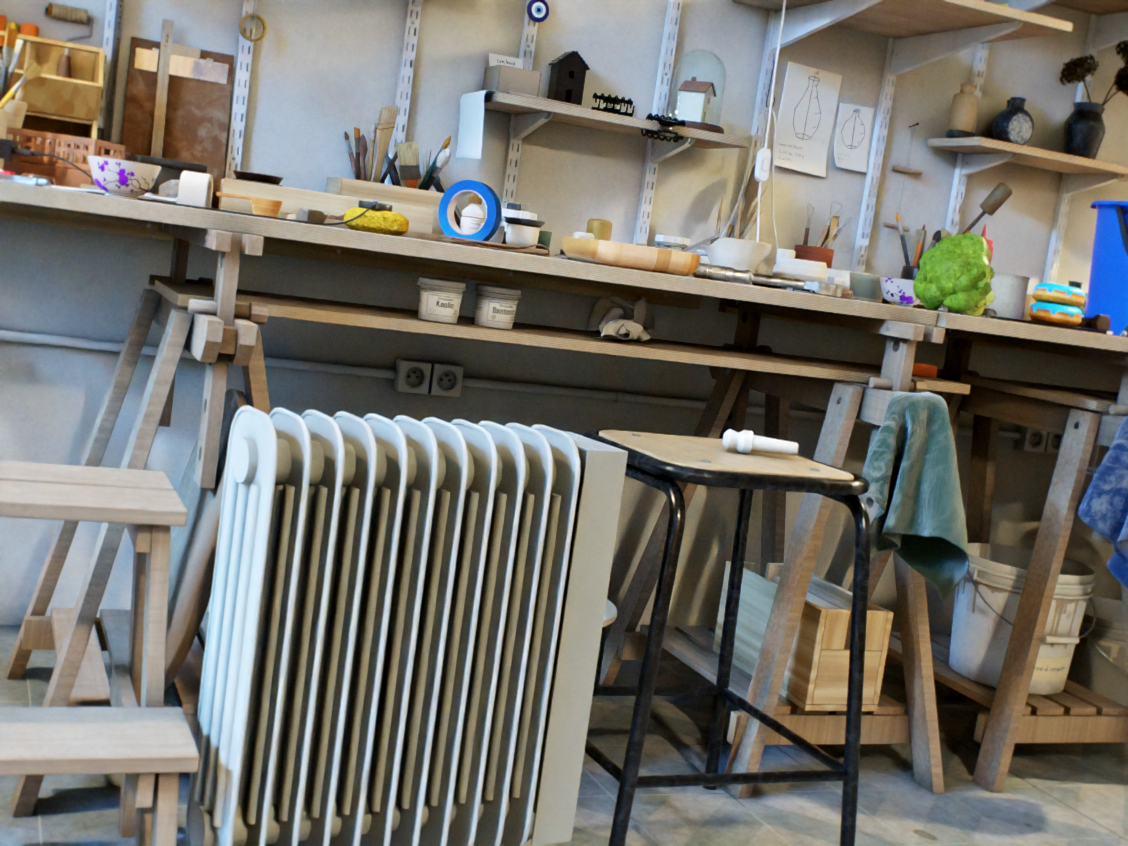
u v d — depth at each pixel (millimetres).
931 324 2408
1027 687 2575
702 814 2254
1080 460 2605
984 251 2466
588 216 3037
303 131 2781
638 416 3160
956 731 2891
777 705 2436
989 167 3289
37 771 1470
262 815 1594
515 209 2819
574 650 1773
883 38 3240
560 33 2947
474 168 2924
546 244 2781
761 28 3120
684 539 3256
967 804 2472
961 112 3219
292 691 1643
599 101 2816
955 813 2420
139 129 2639
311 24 2754
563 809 1807
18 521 2698
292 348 2842
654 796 2302
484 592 1735
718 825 2219
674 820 2214
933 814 2400
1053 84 3439
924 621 2480
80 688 2044
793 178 3211
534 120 2824
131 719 1610
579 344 2272
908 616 2499
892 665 3343
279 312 2082
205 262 2751
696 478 1849
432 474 1623
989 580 2739
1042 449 3558
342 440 1567
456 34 2865
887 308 2369
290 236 1976
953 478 2282
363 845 1729
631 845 2095
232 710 1577
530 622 1725
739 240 2555
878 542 2369
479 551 1683
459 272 2912
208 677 1639
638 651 2843
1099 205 2927
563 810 1808
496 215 2536
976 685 2752
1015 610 2716
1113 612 3241
